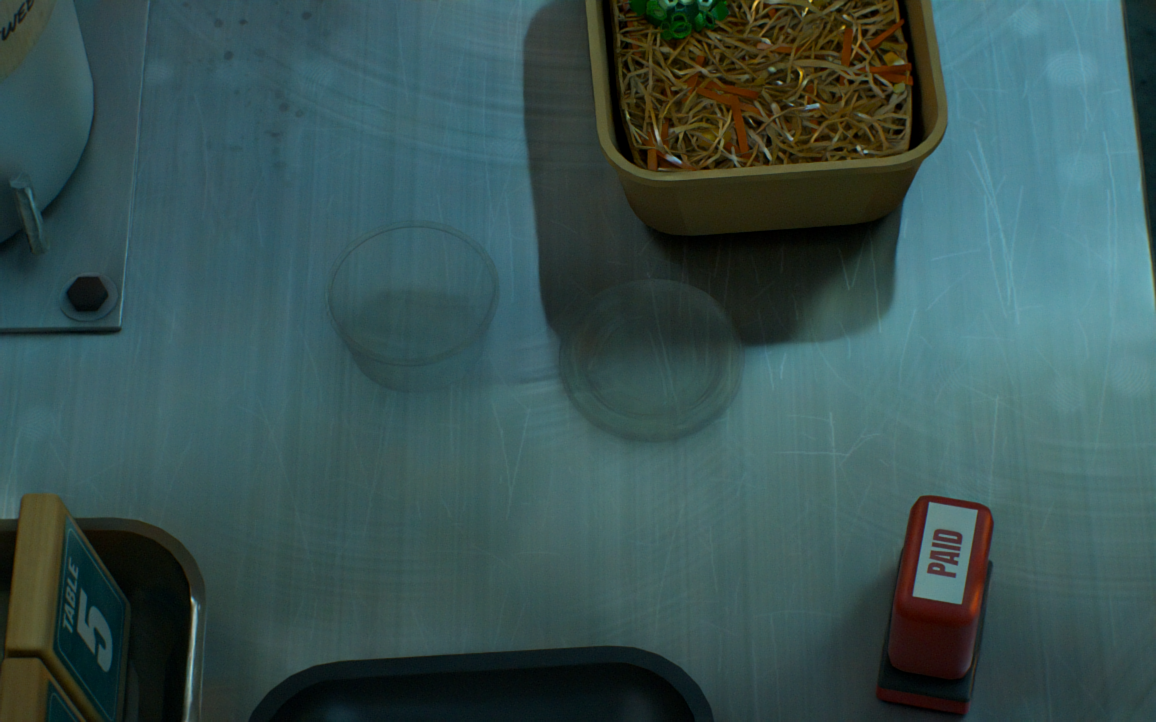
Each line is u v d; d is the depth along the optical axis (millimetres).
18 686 1040
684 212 1200
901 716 1116
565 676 1112
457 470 1173
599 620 1139
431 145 1251
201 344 1205
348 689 1112
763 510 1161
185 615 1116
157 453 1181
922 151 1175
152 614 1135
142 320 1212
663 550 1153
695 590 1144
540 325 1206
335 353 1202
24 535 1070
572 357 1198
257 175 1246
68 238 1228
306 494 1170
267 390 1194
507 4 1287
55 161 1222
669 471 1171
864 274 1214
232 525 1164
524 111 1259
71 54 1211
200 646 1104
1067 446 1172
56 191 1232
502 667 1110
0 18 1140
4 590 1143
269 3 1290
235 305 1214
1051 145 1243
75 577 1085
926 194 1232
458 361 1198
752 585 1145
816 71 1217
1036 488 1163
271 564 1155
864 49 1220
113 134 1254
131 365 1201
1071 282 1209
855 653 1129
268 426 1185
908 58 1231
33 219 1206
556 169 1243
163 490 1172
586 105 1259
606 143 1181
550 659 1111
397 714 1115
